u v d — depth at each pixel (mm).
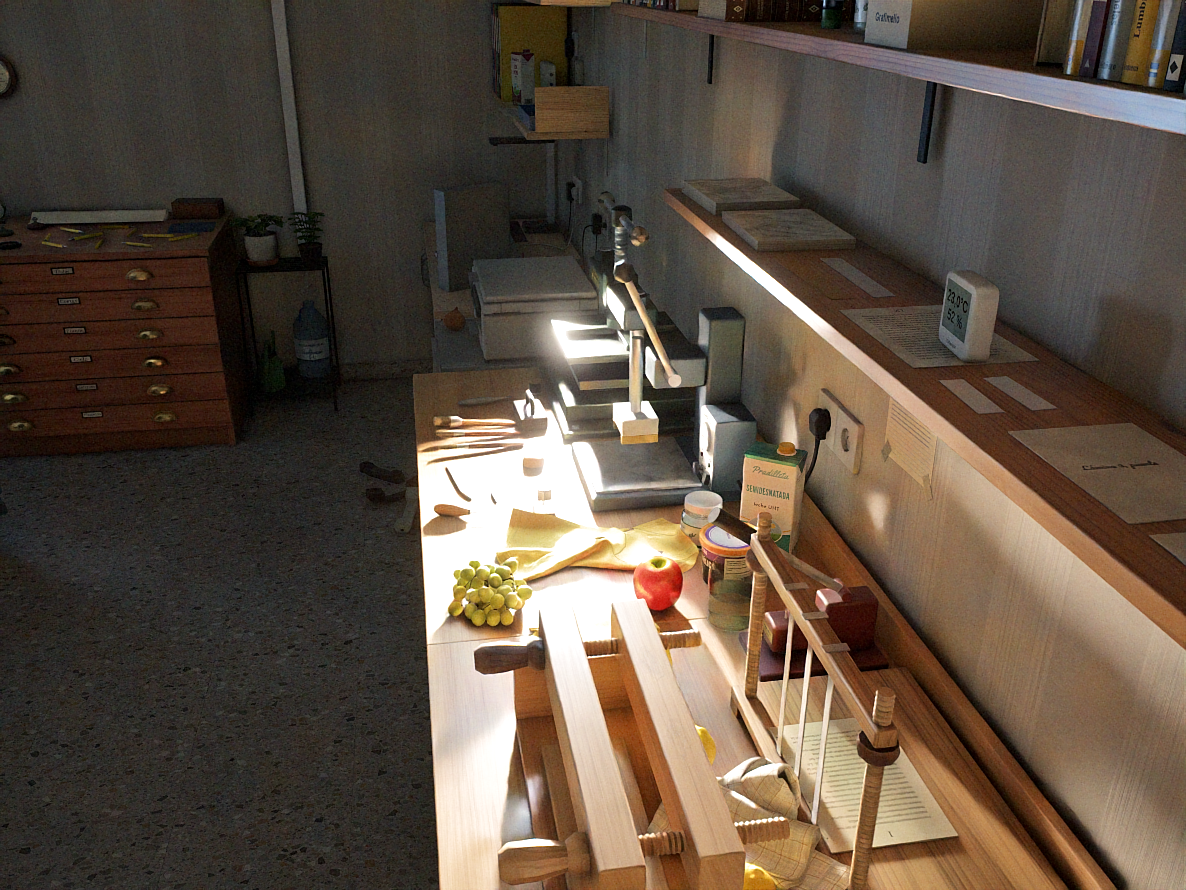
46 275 3898
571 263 3391
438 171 4681
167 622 3151
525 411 2290
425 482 2040
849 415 1681
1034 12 1003
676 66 2607
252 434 4416
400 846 2355
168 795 2496
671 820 1082
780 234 1541
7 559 3479
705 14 1565
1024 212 1177
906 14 992
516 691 1362
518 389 2491
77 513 3773
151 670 2937
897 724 1343
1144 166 981
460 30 4460
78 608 3217
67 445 4217
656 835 1024
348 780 2545
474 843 1202
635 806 1223
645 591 1607
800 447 1928
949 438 945
